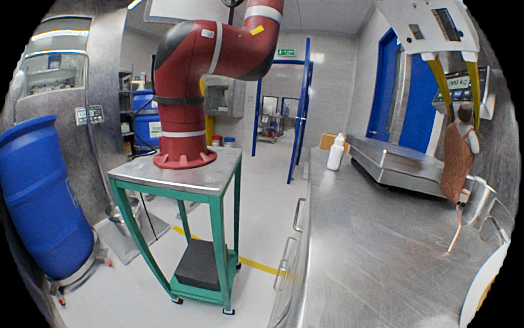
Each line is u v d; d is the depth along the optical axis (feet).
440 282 0.190
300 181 7.693
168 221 3.999
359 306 0.222
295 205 5.571
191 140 1.234
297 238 1.739
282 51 7.813
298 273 0.397
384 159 0.688
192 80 1.014
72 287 1.157
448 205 0.607
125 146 7.099
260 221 4.573
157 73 0.880
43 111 1.228
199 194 0.964
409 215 0.546
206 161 1.314
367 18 4.200
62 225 1.271
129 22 4.807
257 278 2.757
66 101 1.790
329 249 0.397
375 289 0.253
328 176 0.965
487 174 0.442
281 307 1.041
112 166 3.524
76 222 1.643
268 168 9.076
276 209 5.247
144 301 1.780
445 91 0.289
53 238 1.009
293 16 5.773
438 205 0.619
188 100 1.079
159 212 4.288
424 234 0.407
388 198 0.712
